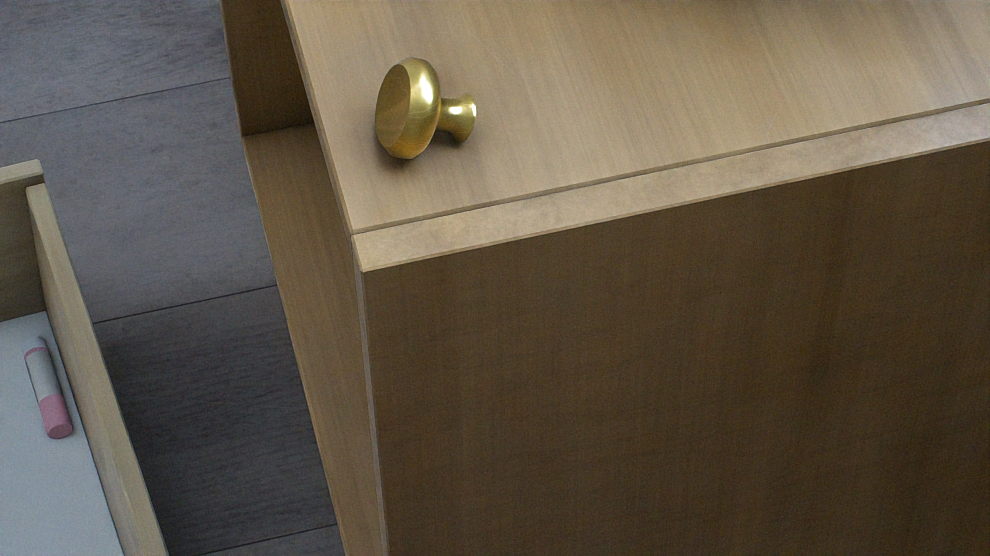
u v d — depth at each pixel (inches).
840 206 32.03
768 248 32.36
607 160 31.56
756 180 31.31
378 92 32.37
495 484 35.27
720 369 34.39
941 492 38.91
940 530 39.93
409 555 36.22
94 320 57.57
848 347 34.80
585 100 32.22
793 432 36.27
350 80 32.51
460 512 35.63
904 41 32.81
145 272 58.45
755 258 32.47
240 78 52.12
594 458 35.40
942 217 32.83
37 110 61.79
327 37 33.01
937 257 33.57
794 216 31.94
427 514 35.44
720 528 37.99
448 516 35.63
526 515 36.18
